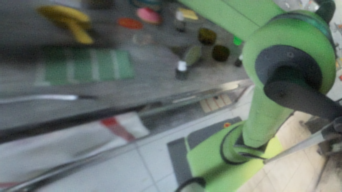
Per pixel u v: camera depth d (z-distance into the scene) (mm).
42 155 292
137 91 389
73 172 602
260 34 94
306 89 98
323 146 1805
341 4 2248
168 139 872
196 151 447
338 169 1514
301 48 100
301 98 108
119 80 373
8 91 260
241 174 509
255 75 132
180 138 848
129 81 387
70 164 536
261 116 213
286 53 102
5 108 250
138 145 771
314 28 108
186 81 495
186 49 466
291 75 103
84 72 333
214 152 481
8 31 290
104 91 345
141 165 745
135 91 386
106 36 398
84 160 561
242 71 715
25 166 295
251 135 306
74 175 600
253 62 117
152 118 767
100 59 364
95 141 359
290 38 94
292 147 221
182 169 769
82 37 338
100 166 655
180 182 740
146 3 485
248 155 409
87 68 340
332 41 133
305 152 1716
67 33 347
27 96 266
